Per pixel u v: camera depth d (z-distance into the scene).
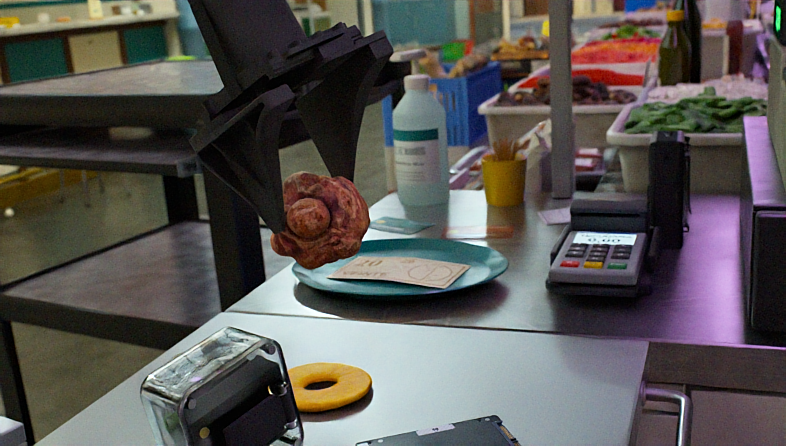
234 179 0.609
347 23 11.130
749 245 0.732
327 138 0.650
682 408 0.633
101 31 6.344
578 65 2.718
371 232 1.097
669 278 0.865
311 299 0.877
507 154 1.167
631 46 2.994
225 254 1.350
